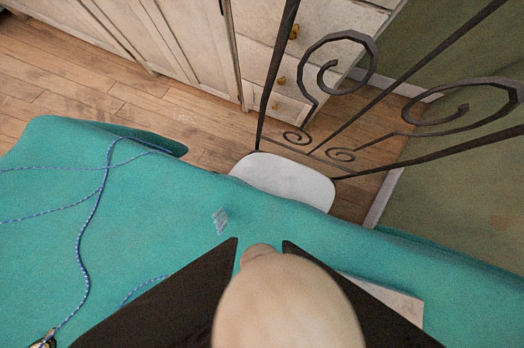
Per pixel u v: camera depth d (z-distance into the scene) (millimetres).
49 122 272
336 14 412
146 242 269
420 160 340
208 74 830
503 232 551
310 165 1078
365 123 1145
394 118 1161
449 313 279
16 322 250
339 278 62
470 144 275
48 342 246
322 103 738
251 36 540
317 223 279
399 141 1136
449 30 832
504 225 557
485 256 554
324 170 1078
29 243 263
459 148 287
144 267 264
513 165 623
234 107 1113
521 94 204
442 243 653
